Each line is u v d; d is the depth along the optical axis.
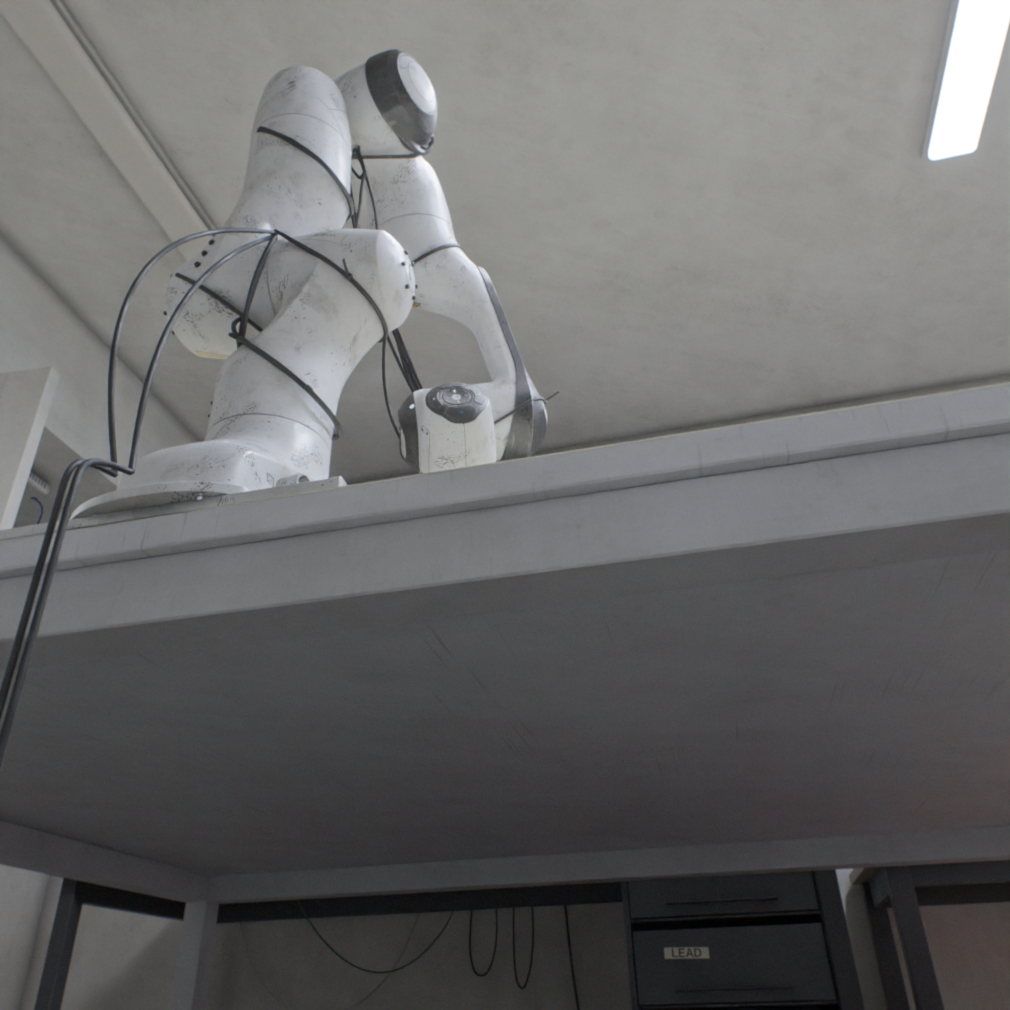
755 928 1.635
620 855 1.548
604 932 2.304
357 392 2.832
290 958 2.476
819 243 2.326
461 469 0.517
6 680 0.453
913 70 1.904
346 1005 2.376
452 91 1.924
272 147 0.880
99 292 2.424
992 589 0.624
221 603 0.520
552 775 1.071
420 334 2.600
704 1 1.765
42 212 2.184
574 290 2.457
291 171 0.865
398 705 0.823
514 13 1.778
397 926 2.445
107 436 2.551
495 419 1.007
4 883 2.618
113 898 2.146
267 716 0.844
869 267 2.405
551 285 2.438
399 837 1.406
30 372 2.060
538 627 0.667
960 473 0.448
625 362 2.731
